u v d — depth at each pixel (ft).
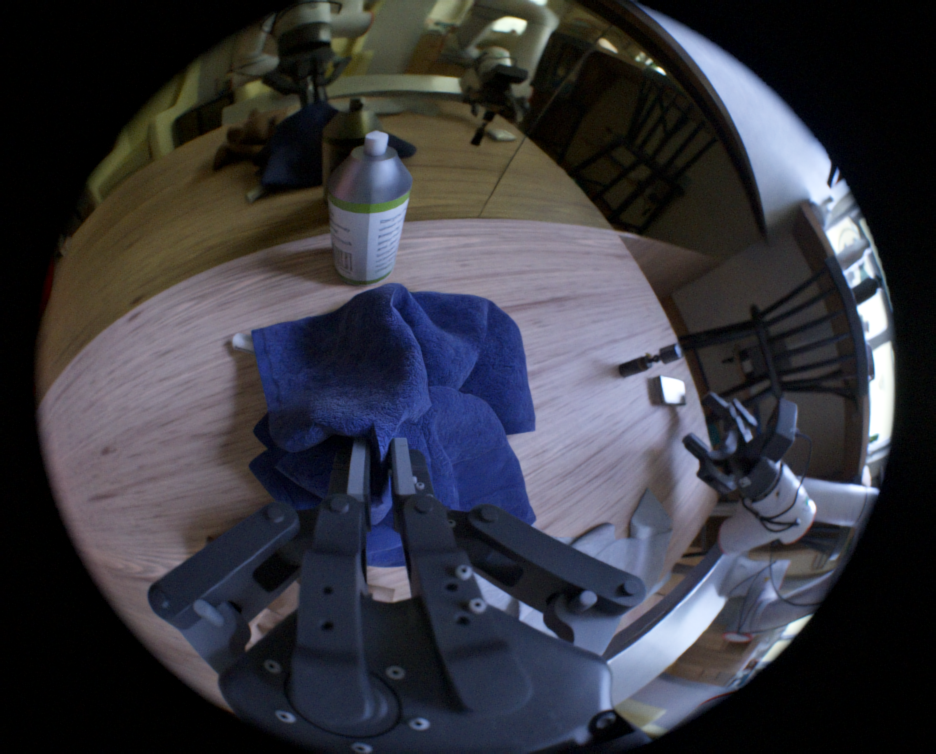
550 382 0.807
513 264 0.902
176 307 0.480
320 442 0.352
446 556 0.168
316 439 0.334
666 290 3.560
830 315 0.594
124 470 0.278
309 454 0.356
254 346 0.489
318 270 0.670
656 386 0.968
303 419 0.337
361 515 0.221
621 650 0.621
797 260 1.417
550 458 0.737
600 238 1.189
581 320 0.932
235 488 0.451
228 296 0.557
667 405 0.958
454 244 0.845
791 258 1.521
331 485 0.255
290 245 0.659
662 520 0.819
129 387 0.356
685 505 0.903
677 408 1.024
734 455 0.683
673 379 0.984
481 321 0.639
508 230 0.955
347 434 0.318
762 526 0.535
